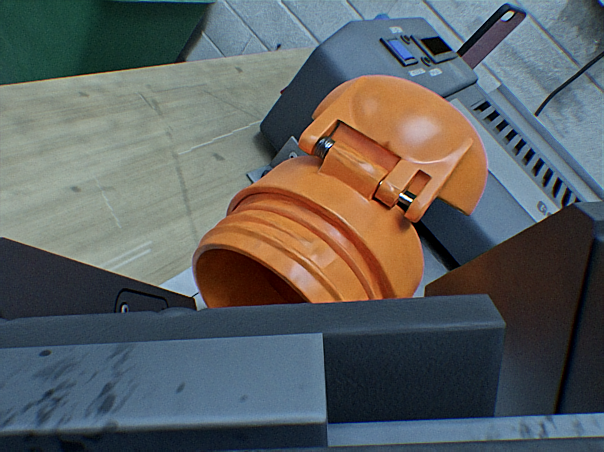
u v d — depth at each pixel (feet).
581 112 2.828
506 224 1.144
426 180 0.424
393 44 1.225
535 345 0.226
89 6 3.062
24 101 1.039
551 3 2.721
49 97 1.084
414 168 0.419
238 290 0.520
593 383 0.181
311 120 1.263
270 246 0.382
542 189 1.321
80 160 1.034
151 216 1.056
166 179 1.142
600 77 2.718
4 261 0.196
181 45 4.025
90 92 1.162
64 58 3.401
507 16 2.863
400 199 0.413
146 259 0.988
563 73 2.809
